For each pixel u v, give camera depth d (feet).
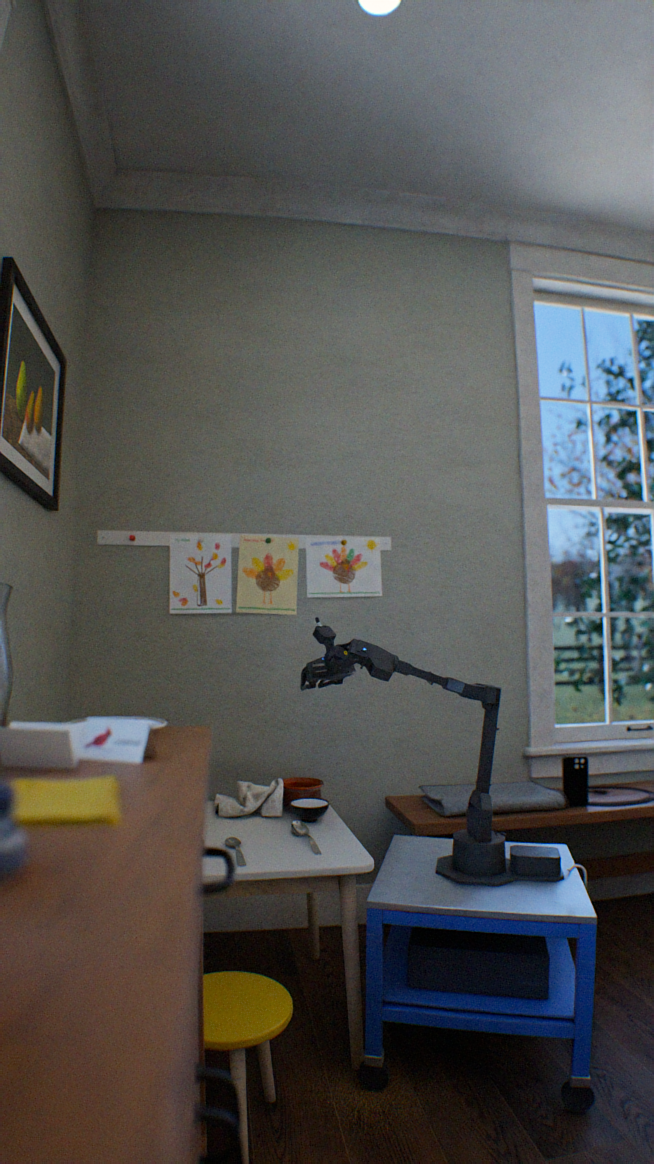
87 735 2.516
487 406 7.920
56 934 0.970
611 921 6.822
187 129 6.652
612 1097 3.907
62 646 6.593
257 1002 3.894
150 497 7.229
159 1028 0.727
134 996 0.799
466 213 7.994
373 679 7.382
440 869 4.807
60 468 6.072
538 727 7.543
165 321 7.454
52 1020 0.729
